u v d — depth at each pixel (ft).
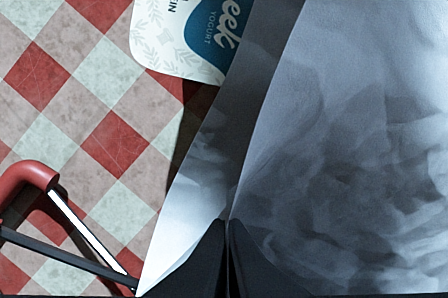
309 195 0.554
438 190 0.552
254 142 0.422
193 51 0.691
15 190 0.890
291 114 0.444
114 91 0.879
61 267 0.956
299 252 0.626
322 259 0.627
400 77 0.469
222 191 0.779
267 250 0.634
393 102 0.479
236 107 0.693
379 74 0.459
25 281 0.967
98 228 0.934
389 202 0.560
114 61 0.868
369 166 0.524
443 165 0.533
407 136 0.505
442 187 0.550
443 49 0.480
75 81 0.879
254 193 0.550
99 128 0.894
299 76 0.427
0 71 0.883
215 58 0.691
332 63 0.437
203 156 0.739
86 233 0.846
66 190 0.922
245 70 0.665
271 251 0.634
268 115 0.423
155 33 0.690
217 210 0.791
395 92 0.474
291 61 0.418
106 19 0.854
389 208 0.565
